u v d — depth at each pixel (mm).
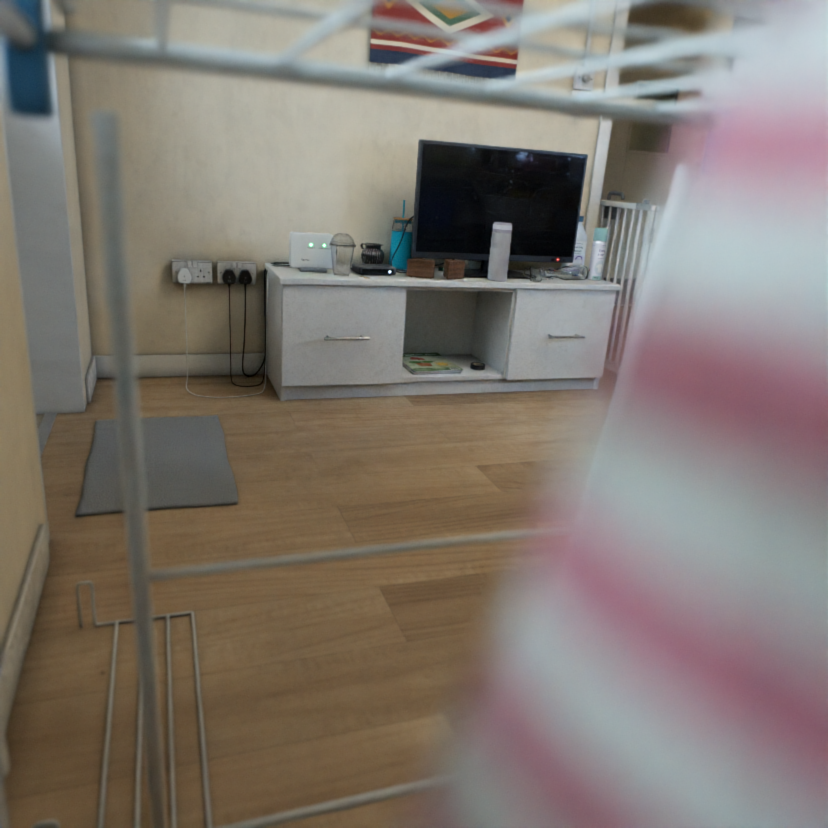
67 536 1611
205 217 2680
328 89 2675
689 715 60
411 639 1346
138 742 1057
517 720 77
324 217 2826
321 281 2504
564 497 79
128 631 1309
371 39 2653
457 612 1440
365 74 498
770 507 56
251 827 859
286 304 2502
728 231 68
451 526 1790
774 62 74
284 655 1276
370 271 2653
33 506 1422
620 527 68
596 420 77
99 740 1063
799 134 66
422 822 98
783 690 54
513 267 3173
